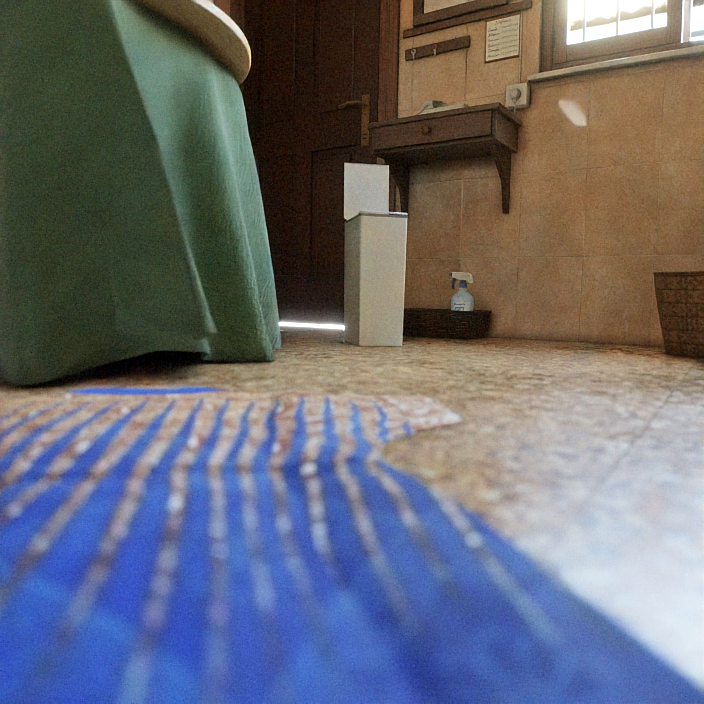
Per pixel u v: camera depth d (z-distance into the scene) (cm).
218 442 54.1
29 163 93.3
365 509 38.9
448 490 47.1
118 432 55.9
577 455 58.4
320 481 45.0
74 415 64.7
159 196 100.6
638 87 205.1
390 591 28.3
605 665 22.0
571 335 224.5
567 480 50.2
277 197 301.1
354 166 201.3
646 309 209.2
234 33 125.5
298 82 288.1
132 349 104.7
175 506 36.0
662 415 80.0
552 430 69.6
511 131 224.0
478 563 30.7
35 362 91.2
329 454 52.6
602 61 213.8
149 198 100.4
